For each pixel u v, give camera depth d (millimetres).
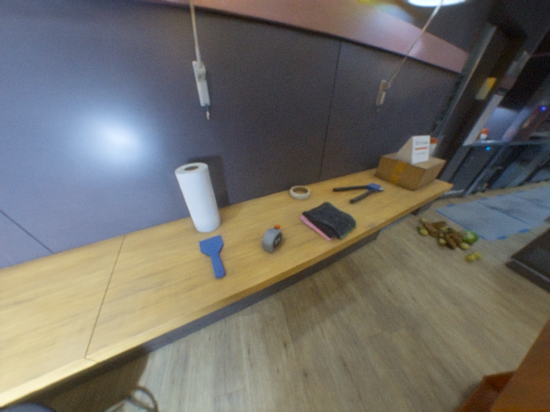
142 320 328
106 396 859
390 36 590
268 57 471
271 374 969
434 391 868
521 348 1001
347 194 777
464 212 2401
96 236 514
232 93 484
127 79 361
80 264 444
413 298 1341
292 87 555
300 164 766
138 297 369
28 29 260
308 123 665
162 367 986
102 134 392
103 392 872
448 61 826
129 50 337
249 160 636
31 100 305
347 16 485
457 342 1059
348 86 652
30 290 373
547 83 1713
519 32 1085
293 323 1221
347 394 883
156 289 388
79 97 338
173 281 407
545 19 1123
